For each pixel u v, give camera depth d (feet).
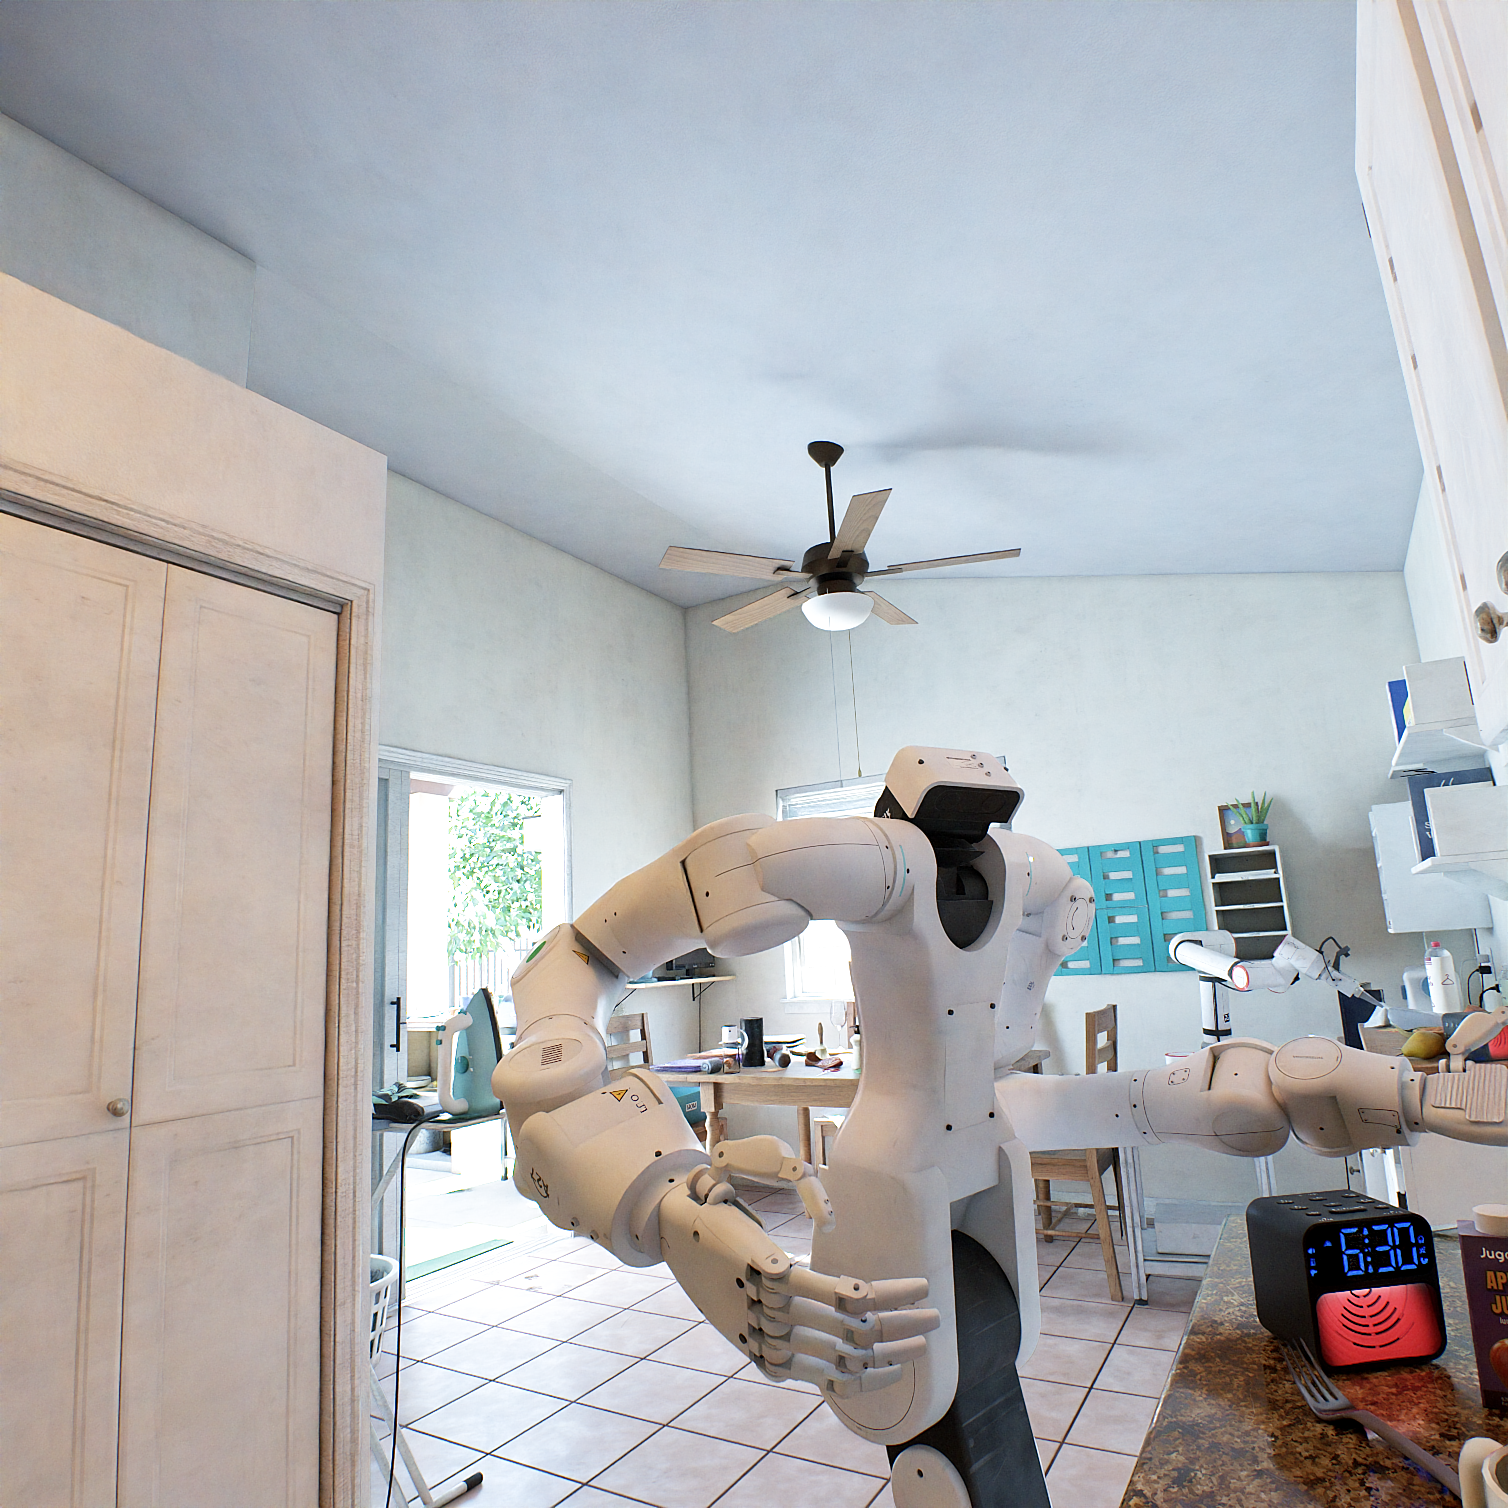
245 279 8.944
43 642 5.266
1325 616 13.213
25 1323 4.704
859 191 6.944
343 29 6.015
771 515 14.349
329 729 6.773
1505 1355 1.900
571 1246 13.482
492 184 7.433
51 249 7.430
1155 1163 13.349
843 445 11.473
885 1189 2.864
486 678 14.128
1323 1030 12.535
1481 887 9.141
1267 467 10.375
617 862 16.132
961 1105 3.021
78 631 5.435
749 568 10.892
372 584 7.128
